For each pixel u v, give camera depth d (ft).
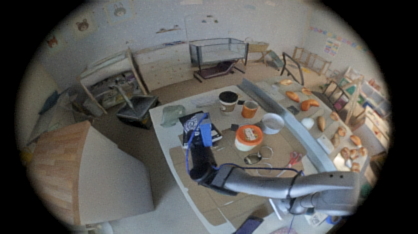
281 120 1.930
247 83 2.855
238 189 0.662
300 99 2.625
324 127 2.023
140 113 4.565
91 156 1.627
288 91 2.622
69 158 1.213
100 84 4.935
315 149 1.661
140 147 4.638
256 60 9.193
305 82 7.255
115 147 2.520
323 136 1.602
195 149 1.271
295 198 1.076
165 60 5.534
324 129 1.959
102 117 5.909
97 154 1.814
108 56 4.687
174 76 6.614
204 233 2.405
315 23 5.410
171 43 5.421
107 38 3.836
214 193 1.492
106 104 5.679
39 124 2.112
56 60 2.899
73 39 2.705
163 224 2.630
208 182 0.873
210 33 6.001
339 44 4.893
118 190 1.967
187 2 3.629
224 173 0.803
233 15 5.027
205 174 0.898
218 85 6.899
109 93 6.083
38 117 2.421
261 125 1.959
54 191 0.770
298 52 9.525
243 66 8.511
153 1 3.016
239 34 6.548
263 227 1.019
